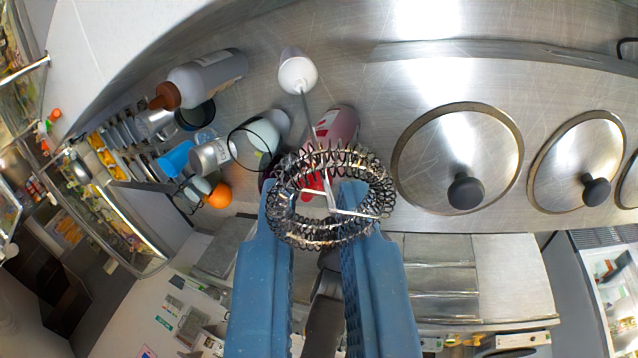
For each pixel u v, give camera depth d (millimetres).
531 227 199
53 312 1521
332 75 331
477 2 192
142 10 120
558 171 139
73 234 1779
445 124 163
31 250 1840
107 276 2711
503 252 1253
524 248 1199
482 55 132
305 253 1761
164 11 118
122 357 1539
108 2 116
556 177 143
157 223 2634
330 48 303
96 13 126
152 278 2577
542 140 139
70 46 164
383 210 52
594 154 109
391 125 186
